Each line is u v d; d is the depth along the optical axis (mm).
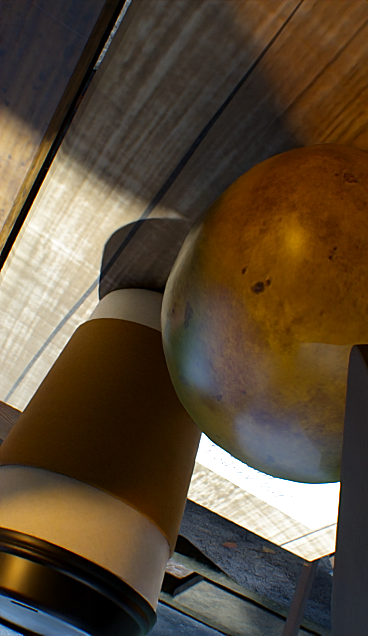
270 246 202
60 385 303
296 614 2097
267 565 2824
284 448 224
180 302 225
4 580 265
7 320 380
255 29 225
